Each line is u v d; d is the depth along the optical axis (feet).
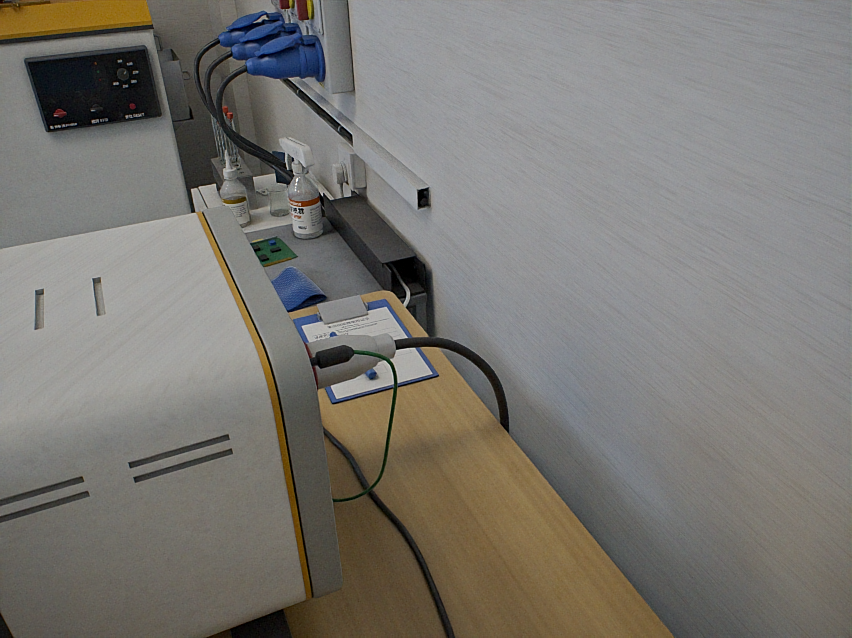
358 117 5.261
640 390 2.857
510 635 2.415
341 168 5.424
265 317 1.921
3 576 1.708
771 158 2.019
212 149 9.895
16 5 6.435
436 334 4.845
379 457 3.140
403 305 4.191
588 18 2.604
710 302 2.378
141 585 1.891
